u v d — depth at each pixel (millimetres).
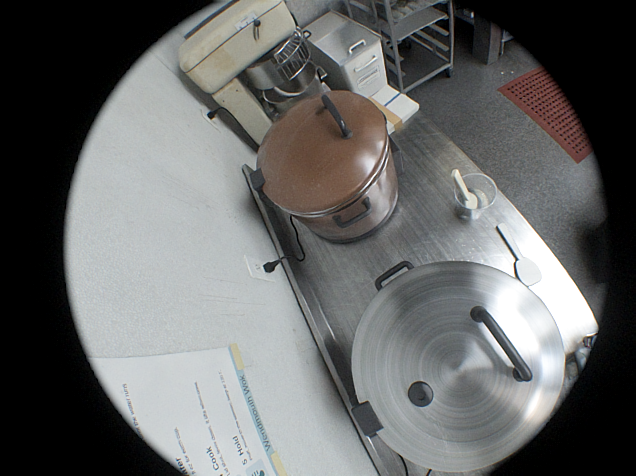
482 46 1739
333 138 583
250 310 541
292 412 460
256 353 475
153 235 400
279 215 1016
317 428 495
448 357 398
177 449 232
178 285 394
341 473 461
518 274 660
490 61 1823
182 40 1322
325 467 434
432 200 816
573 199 1393
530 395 343
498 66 1818
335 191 568
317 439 472
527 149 1579
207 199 641
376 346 454
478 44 1763
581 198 1373
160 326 321
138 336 282
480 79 1844
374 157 562
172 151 601
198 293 427
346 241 848
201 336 379
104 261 289
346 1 1587
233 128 1286
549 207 1441
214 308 443
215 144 917
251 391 403
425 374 404
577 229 1345
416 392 391
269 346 527
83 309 228
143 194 426
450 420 372
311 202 586
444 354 402
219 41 798
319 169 576
